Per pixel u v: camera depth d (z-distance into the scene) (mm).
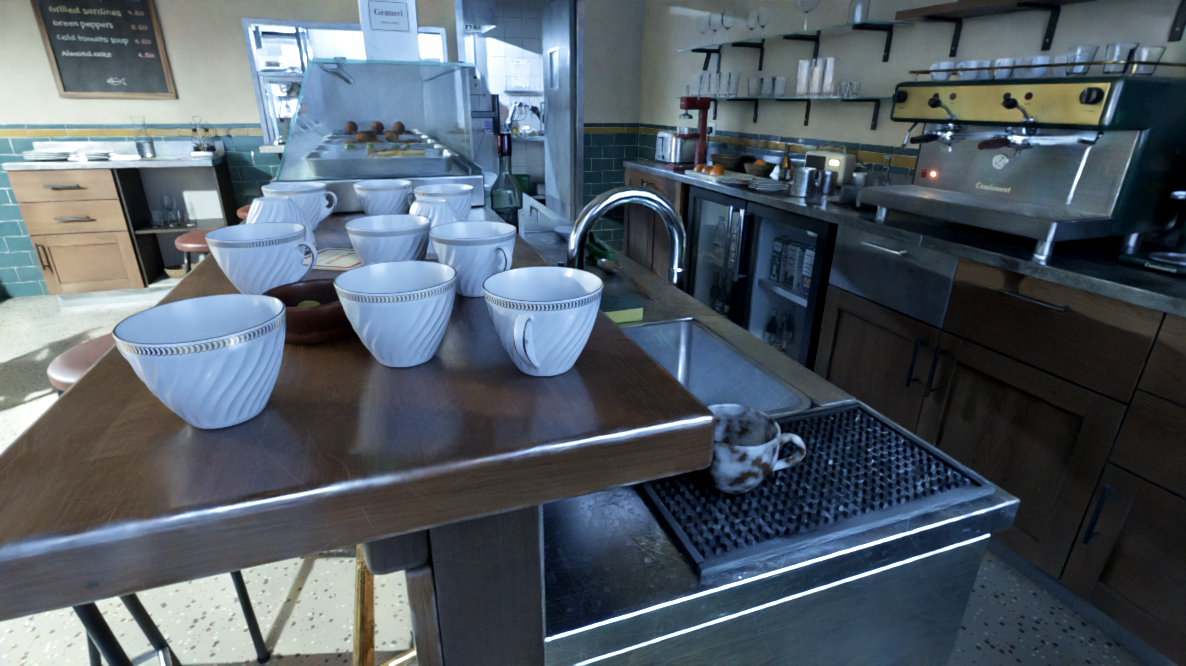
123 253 3650
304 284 527
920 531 541
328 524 311
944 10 2015
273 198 769
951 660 1418
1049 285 1458
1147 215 1558
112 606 1540
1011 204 1708
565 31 4593
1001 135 1656
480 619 396
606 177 4972
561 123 4972
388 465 321
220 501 292
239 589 1335
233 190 4068
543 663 434
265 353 348
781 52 3126
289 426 358
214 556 295
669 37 4251
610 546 515
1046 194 1679
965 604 619
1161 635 1319
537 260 736
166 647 1129
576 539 523
